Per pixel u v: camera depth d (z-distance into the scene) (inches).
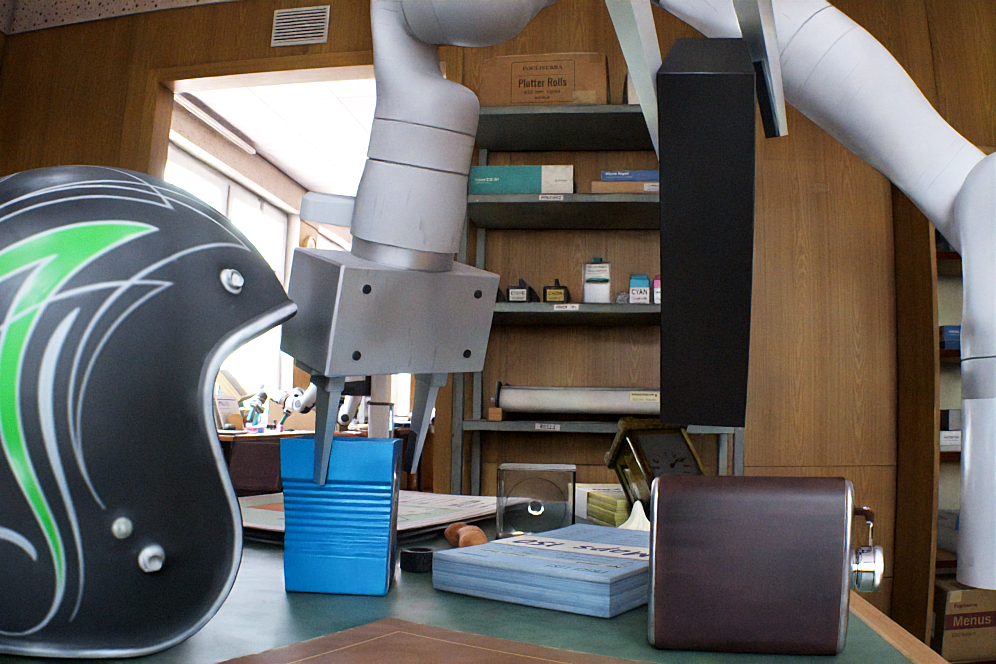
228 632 17.92
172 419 15.17
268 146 247.98
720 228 10.42
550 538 27.05
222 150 231.04
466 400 119.19
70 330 14.13
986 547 21.97
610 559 23.32
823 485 16.70
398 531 31.69
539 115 105.86
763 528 16.80
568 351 118.09
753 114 9.76
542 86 107.34
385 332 21.54
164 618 15.40
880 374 112.21
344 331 20.65
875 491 110.69
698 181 10.25
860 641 17.59
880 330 112.80
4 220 14.58
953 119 114.17
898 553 107.03
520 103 107.64
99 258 14.88
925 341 100.43
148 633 15.26
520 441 117.67
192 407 15.50
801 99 26.59
